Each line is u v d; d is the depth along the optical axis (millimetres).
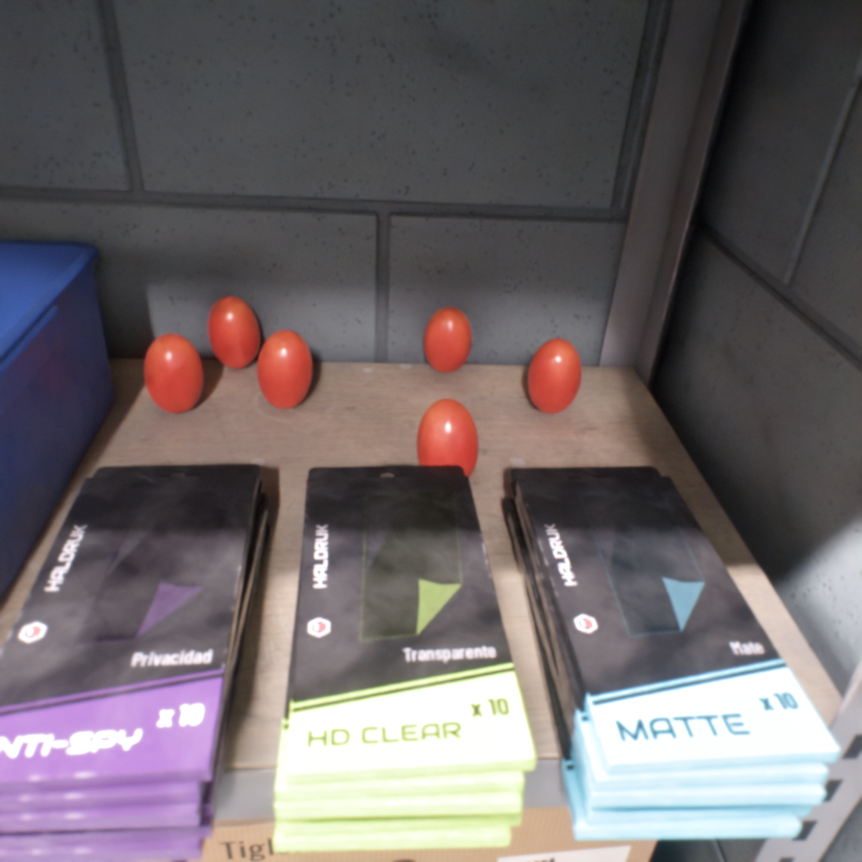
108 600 356
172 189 596
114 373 641
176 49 541
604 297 674
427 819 309
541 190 616
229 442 562
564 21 548
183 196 604
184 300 649
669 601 375
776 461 505
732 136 570
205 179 593
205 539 395
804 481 472
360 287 653
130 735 297
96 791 285
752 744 309
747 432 543
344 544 398
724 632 360
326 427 587
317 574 378
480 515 505
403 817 309
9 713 302
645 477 466
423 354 694
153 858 305
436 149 592
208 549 389
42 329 433
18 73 544
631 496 448
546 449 578
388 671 329
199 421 585
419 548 398
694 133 584
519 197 618
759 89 532
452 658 337
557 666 367
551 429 603
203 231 616
